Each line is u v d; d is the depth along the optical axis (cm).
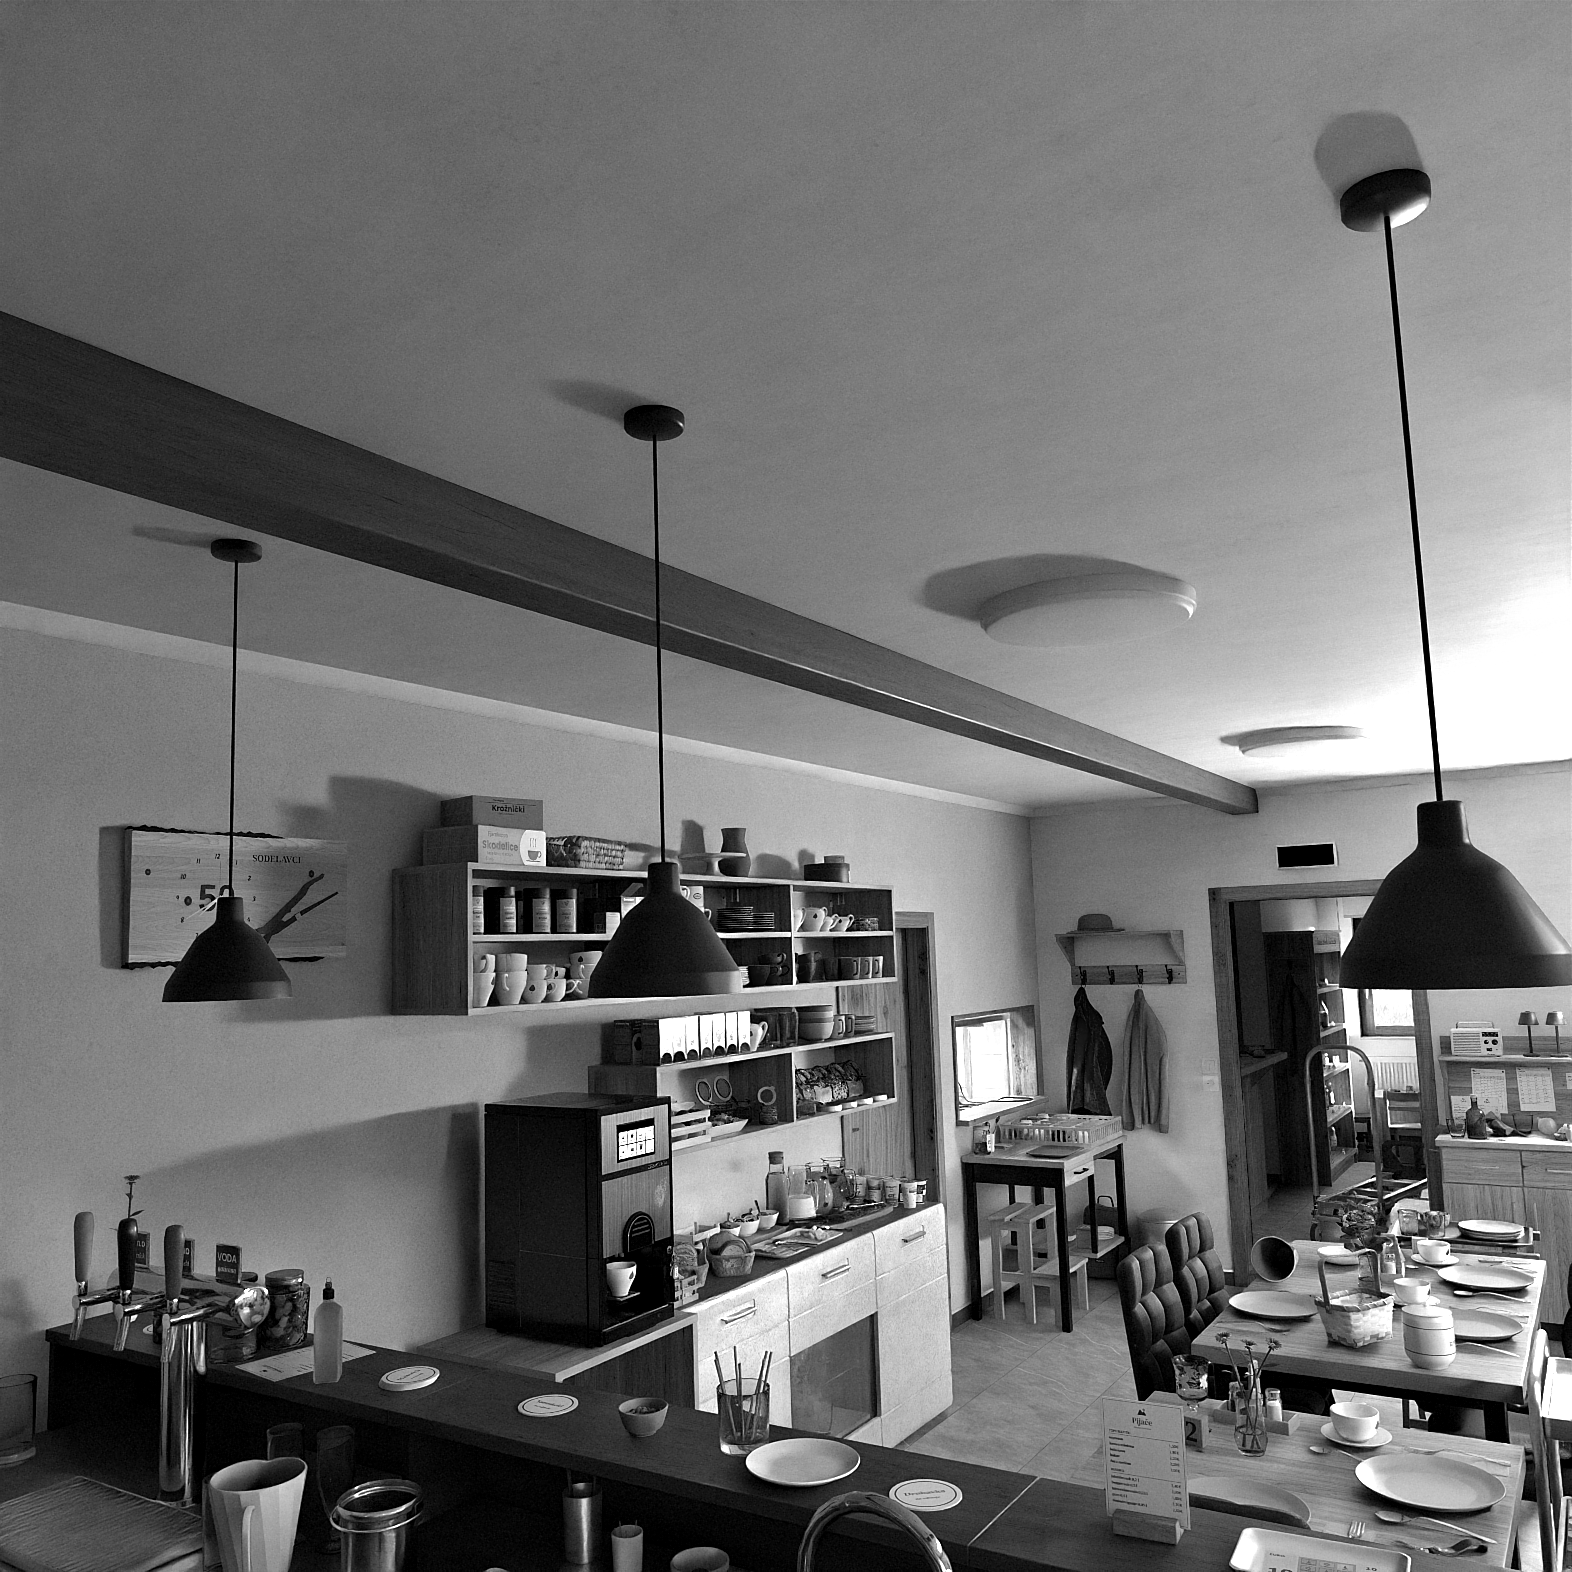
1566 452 219.2
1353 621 333.8
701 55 115.6
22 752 282.3
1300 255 152.9
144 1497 230.5
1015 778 629.6
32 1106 277.5
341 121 123.1
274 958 237.5
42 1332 275.1
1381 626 340.2
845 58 116.6
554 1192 352.5
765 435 201.4
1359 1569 152.1
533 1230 355.4
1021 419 198.4
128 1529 217.5
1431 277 159.0
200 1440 235.5
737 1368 202.1
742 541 253.1
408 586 276.1
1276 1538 159.4
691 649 285.6
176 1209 302.8
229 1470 199.6
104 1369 283.1
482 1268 381.0
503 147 127.8
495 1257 362.0
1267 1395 293.9
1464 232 148.9
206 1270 307.8
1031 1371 566.2
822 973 543.0
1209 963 715.2
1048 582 287.0
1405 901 127.9
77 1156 284.6
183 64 114.6
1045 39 114.9
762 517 239.5
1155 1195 720.6
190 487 180.1
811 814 563.1
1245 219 144.9
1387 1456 269.3
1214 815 720.3
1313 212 143.9
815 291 157.8
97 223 138.5
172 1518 221.8
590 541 245.6
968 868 697.0
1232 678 402.6
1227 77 120.8
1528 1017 620.6
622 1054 427.2
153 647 308.3
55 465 170.7
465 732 394.3
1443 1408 364.7
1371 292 162.3
